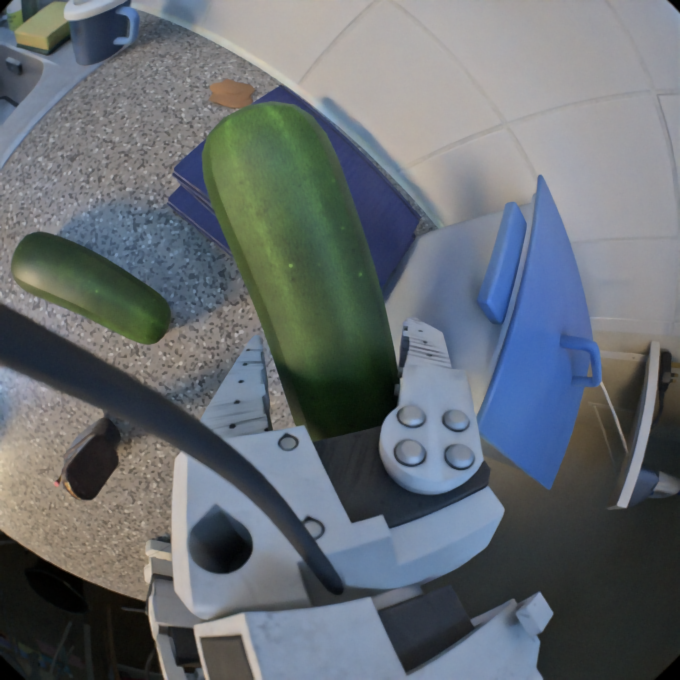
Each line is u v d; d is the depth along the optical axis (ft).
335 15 0.438
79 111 0.400
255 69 0.681
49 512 0.416
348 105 0.779
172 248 0.647
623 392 1.344
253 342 0.362
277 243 0.230
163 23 0.438
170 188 0.622
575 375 0.785
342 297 0.267
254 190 0.203
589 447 2.103
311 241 0.234
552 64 0.314
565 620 1.052
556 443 0.732
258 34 0.549
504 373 0.445
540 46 0.288
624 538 1.190
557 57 0.286
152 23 0.412
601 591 0.995
